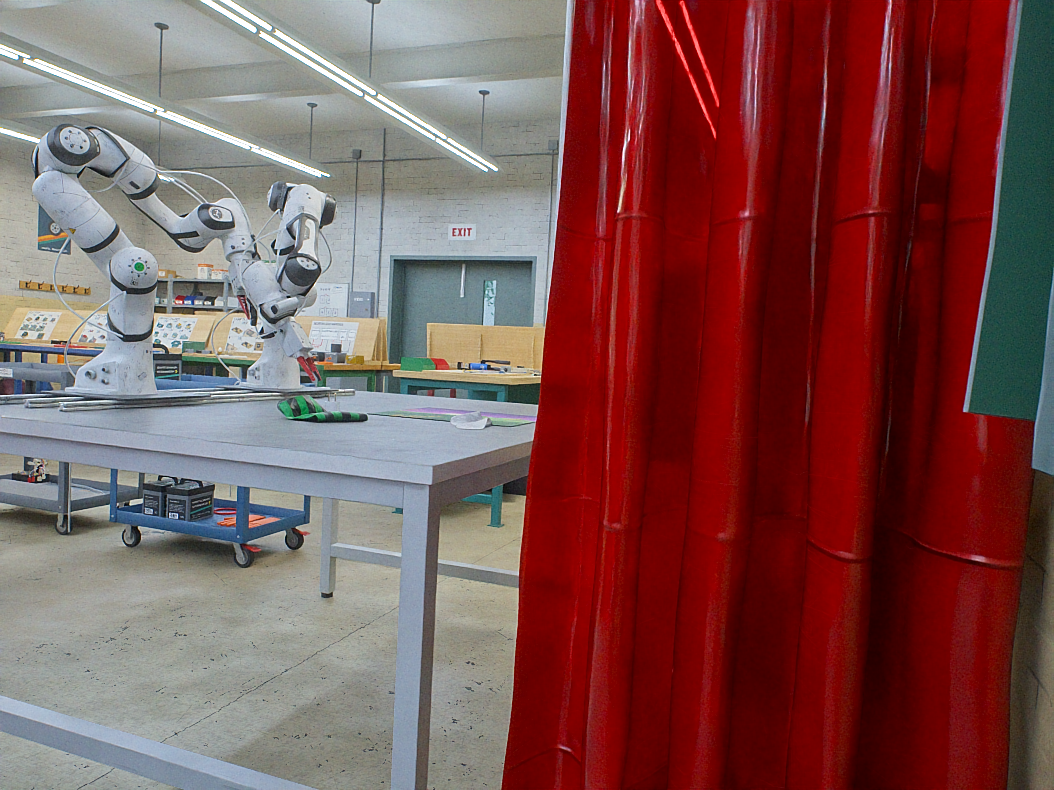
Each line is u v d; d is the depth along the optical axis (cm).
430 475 127.8
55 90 848.2
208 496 390.5
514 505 534.9
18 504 399.7
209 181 1047.2
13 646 255.7
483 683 246.6
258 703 225.0
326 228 984.8
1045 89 69.6
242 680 239.5
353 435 163.5
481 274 941.8
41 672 237.6
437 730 214.7
